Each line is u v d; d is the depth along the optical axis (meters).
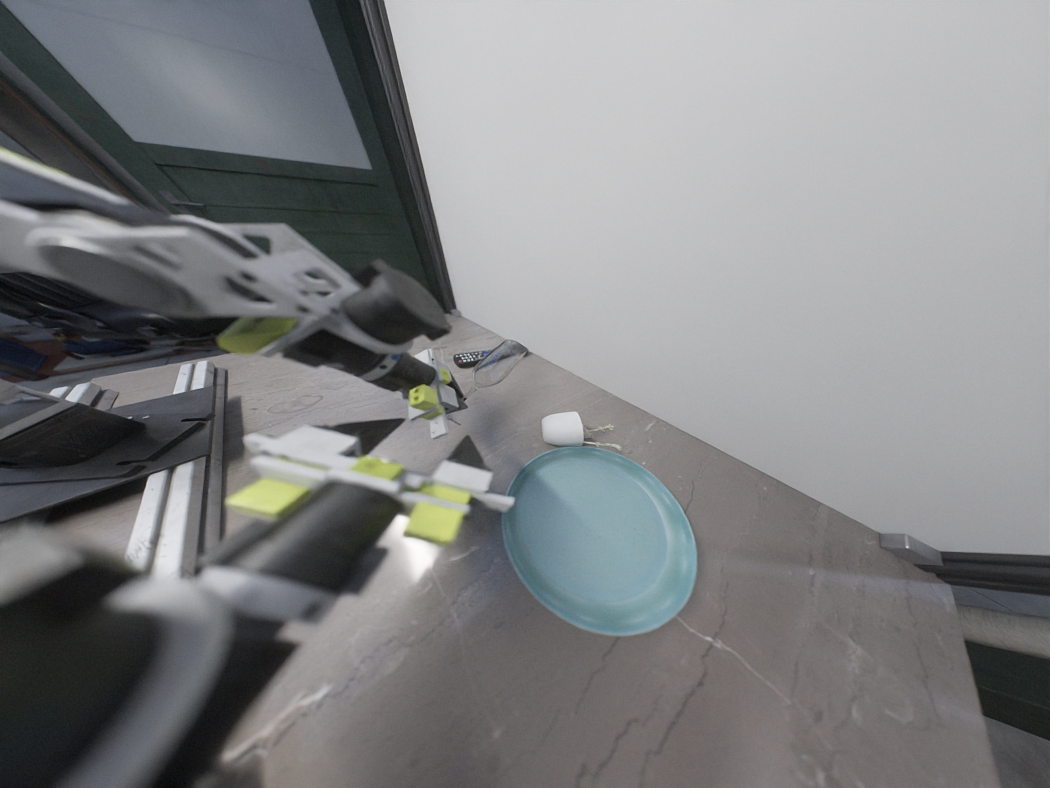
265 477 0.142
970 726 0.182
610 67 0.227
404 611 0.217
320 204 1.361
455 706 0.177
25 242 0.100
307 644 0.198
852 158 0.169
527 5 0.243
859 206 0.178
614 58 0.221
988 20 0.122
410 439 0.378
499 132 0.343
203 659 0.056
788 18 0.156
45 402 0.256
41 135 1.287
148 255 0.108
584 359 0.504
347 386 0.479
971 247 0.158
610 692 0.186
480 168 0.404
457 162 0.433
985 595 0.741
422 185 0.534
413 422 0.409
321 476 0.134
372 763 0.157
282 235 0.150
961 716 0.186
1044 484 0.192
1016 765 0.501
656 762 0.163
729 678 0.195
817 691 0.192
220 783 0.060
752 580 0.250
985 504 0.220
